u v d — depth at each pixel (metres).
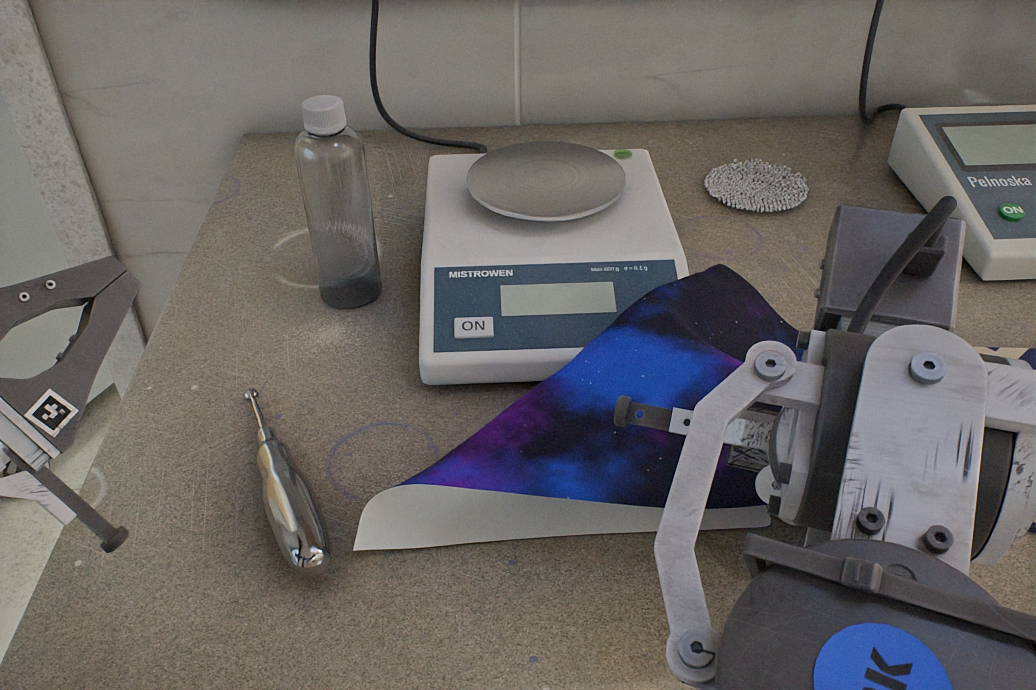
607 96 0.917
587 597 0.468
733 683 0.176
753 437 0.341
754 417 0.357
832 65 0.907
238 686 0.431
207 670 0.438
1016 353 0.617
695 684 0.194
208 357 0.631
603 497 0.454
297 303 0.682
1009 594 0.466
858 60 0.904
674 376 0.497
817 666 0.176
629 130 0.915
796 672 0.176
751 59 0.899
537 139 0.902
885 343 0.221
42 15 0.843
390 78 0.896
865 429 0.208
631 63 0.897
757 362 0.232
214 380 0.611
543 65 0.894
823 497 0.227
